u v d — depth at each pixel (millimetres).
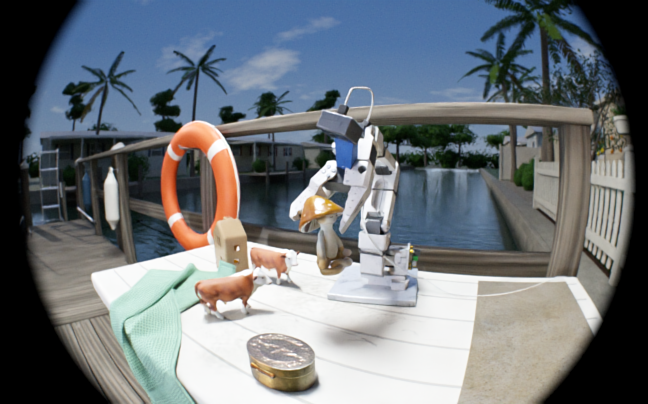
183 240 1127
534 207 4325
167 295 428
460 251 759
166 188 1185
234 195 956
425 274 613
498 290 467
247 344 291
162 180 1192
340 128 326
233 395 236
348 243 940
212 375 266
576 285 386
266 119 934
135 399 560
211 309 404
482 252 725
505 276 682
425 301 479
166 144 1373
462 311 420
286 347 292
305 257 766
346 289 525
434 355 310
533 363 223
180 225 1157
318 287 569
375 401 235
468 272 744
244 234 617
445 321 397
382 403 230
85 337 784
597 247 1559
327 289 559
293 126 905
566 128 504
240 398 232
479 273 726
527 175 7399
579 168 488
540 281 463
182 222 1171
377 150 424
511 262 673
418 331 379
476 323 367
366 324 416
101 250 2077
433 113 668
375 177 566
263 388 257
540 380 184
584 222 482
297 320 431
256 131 1017
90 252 1953
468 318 392
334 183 396
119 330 344
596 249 1495
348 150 374
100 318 1006
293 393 252
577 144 487
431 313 431
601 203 1488
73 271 1449
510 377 216
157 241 4481
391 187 540
